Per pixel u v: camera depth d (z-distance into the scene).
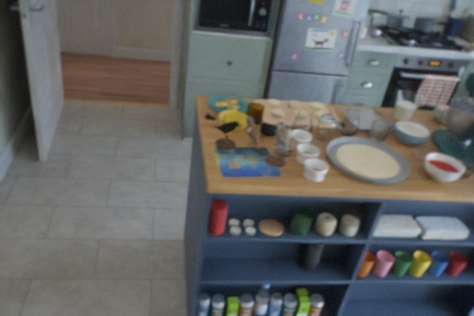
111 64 4.768
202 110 2.041
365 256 2.014
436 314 2.249
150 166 3.248
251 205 1.843
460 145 1.986
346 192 1.655
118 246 2.536
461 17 3.696
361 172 1.734
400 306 2.264
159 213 2.821
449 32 3.780
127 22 4.767
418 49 3.351
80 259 2.419
